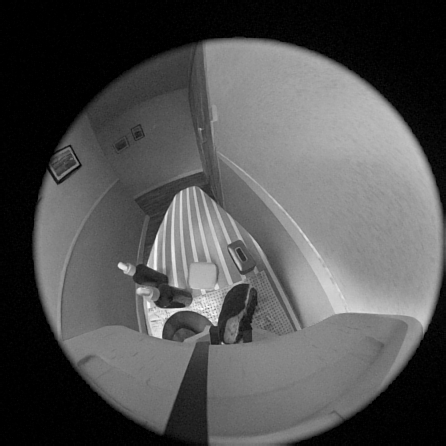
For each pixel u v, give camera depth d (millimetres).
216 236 297
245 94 108
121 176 1466
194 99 537
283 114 90
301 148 108
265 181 237
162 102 671
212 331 76
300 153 114
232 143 305
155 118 911
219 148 472
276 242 298
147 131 1059
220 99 193
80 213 286
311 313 208
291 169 148
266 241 364
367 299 72
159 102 638
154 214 1658
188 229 314
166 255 267
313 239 162
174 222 333
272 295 212
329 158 80
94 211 460
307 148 99
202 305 203
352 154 51
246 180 321
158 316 180
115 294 562
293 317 184
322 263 148
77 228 263
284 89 50
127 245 943
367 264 74
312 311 203
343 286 115
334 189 95
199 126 871
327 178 97
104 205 598
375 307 57
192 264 235
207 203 378
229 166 422
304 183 137
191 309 197
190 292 218
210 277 218
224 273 242
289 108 74
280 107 83
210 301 208
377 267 61
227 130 287
